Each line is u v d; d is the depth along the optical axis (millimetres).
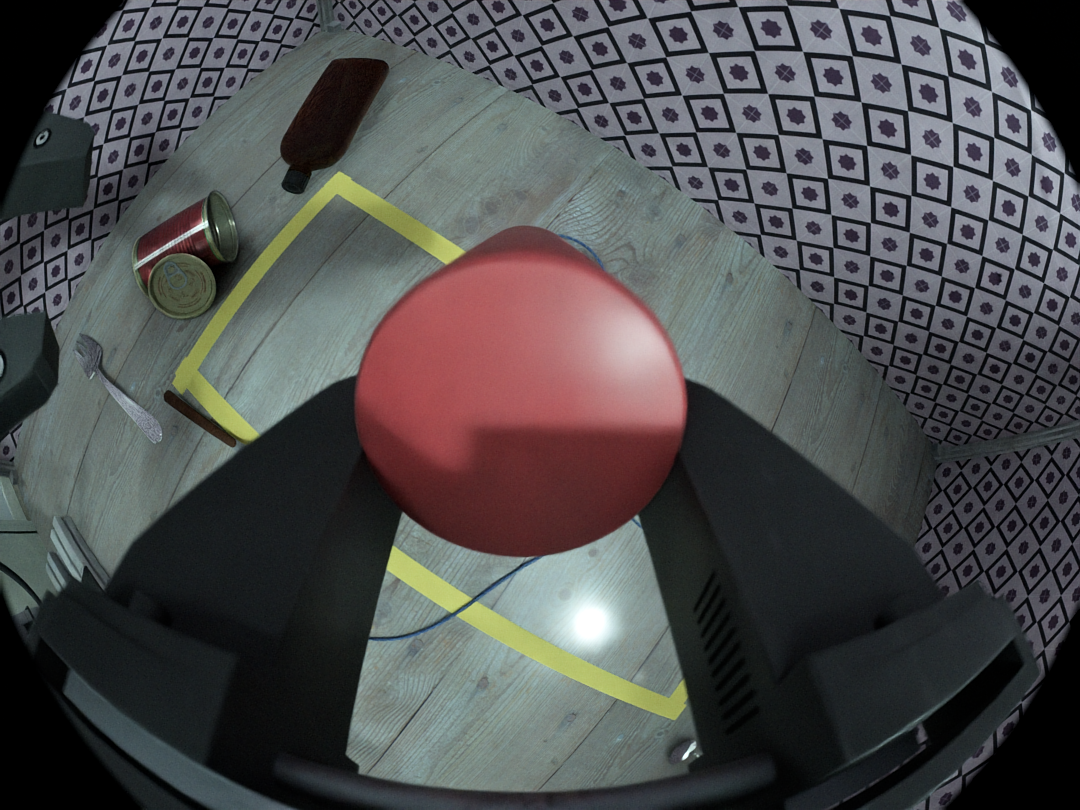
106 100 204
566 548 75
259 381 388
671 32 316
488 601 393
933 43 135
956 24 93
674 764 385
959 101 161
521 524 73
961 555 394
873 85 227
